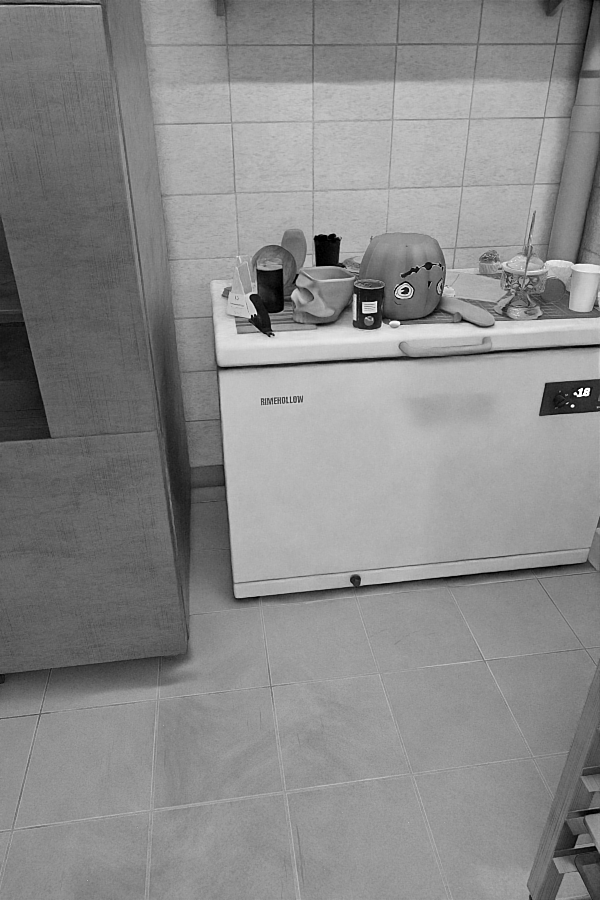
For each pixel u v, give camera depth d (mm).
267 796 1473
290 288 1861
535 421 1802
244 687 1735
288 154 2016
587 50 1928
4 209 1106
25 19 981
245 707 1680
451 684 1738
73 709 1681
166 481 1468
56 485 1384
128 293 1205
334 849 1371
